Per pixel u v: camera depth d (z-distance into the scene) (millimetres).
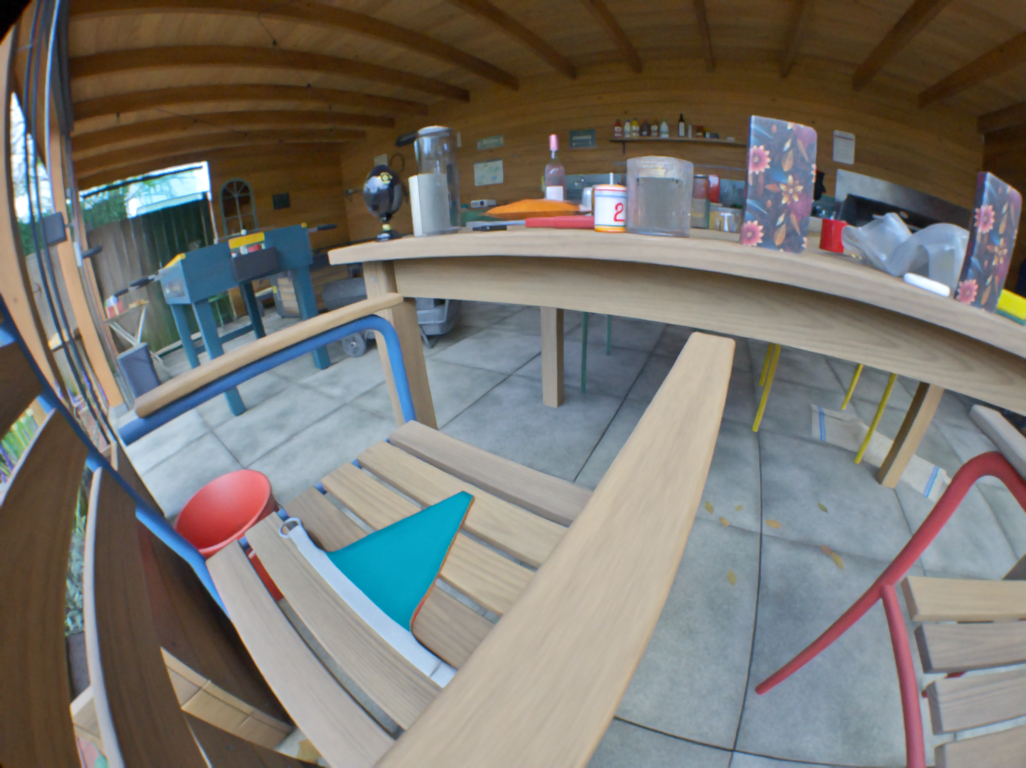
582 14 1650
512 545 373
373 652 256
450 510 411
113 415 1561
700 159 2660
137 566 158
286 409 1558
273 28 1111
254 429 1395
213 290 1214
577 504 426
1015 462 121
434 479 470
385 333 523
